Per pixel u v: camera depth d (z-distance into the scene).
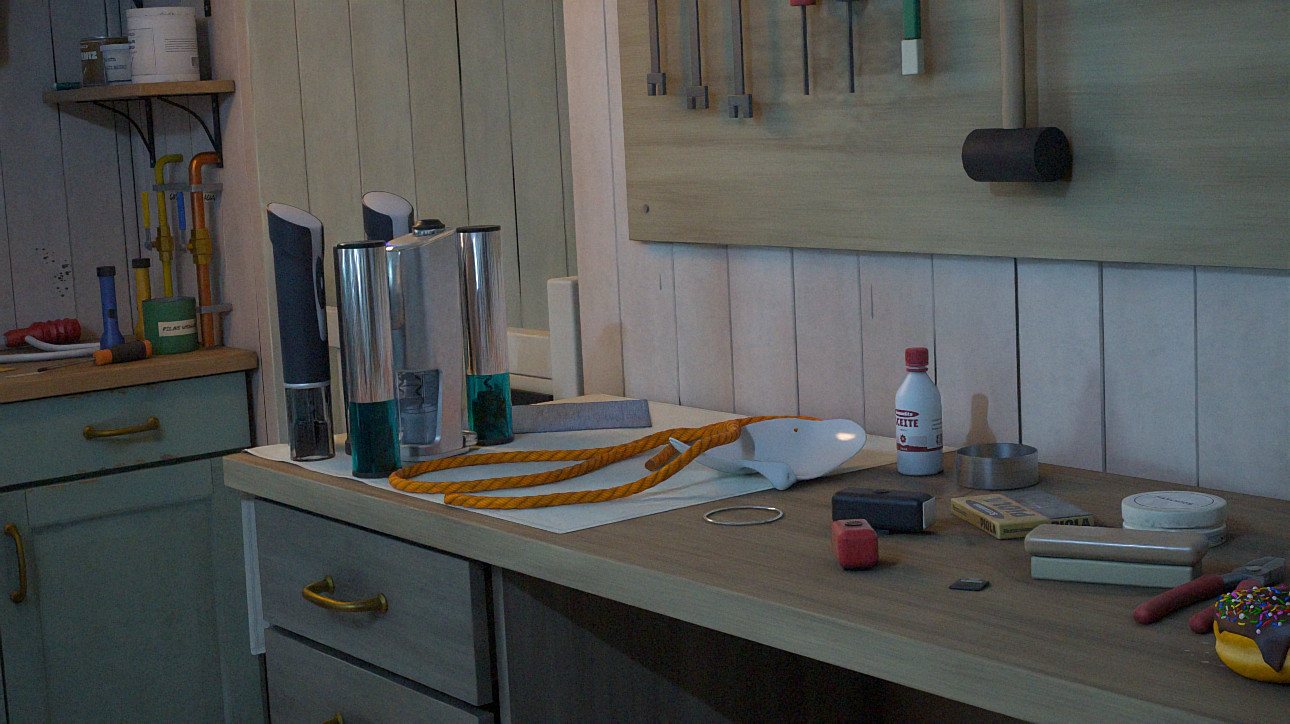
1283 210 1.631
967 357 1.967
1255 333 1.689
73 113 3.521
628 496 1.803
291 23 3.208
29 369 3.164
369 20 3.297
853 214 2.048
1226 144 1.668
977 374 1.959
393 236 2.186
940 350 1.996
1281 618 1.147
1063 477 1.798
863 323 2.082
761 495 1.786
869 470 1.877
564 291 2.533
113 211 3.582
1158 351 1.775
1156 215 1.736
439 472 1.969
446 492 1.859
